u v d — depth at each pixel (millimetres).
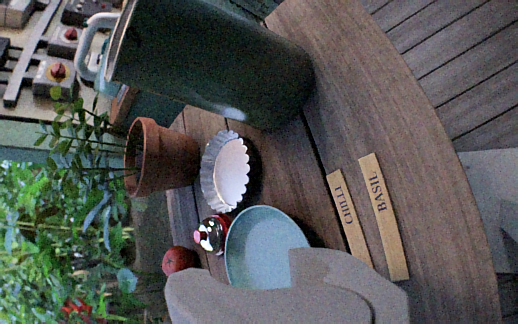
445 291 151
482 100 651
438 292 155
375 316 62
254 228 309
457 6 679
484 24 607
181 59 172
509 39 539
